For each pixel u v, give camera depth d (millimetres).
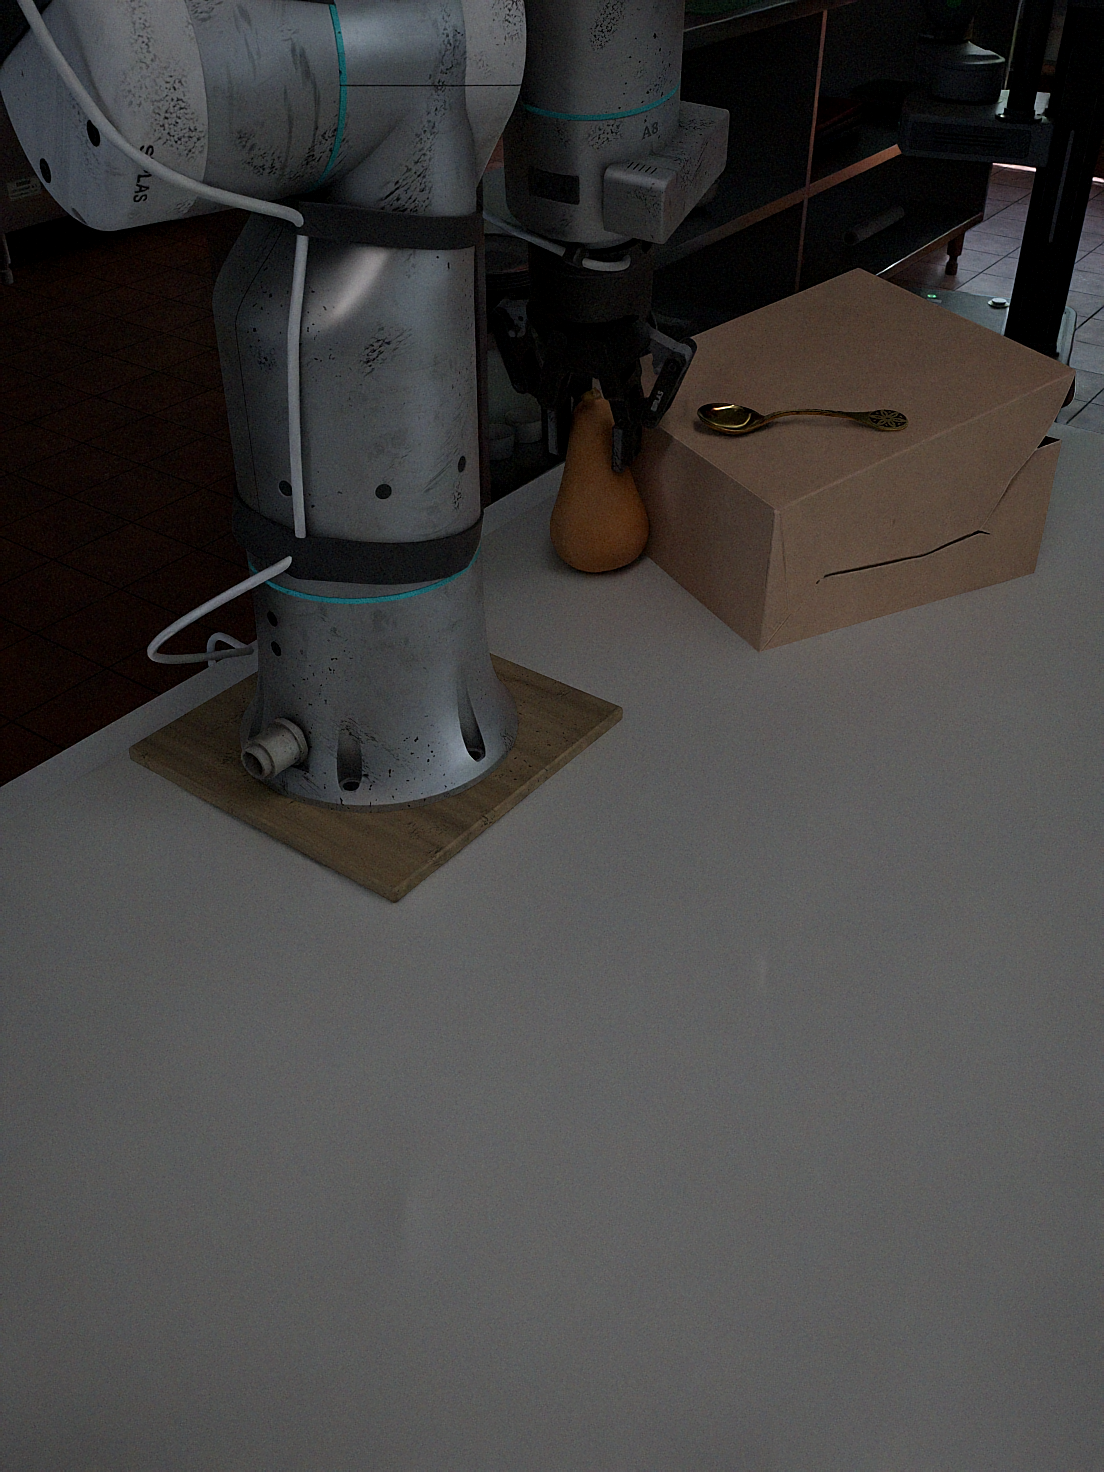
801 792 790
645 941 694
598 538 958
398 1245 555
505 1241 557
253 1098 615
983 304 3293
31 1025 649
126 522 2944
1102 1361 516
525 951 688
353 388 640
